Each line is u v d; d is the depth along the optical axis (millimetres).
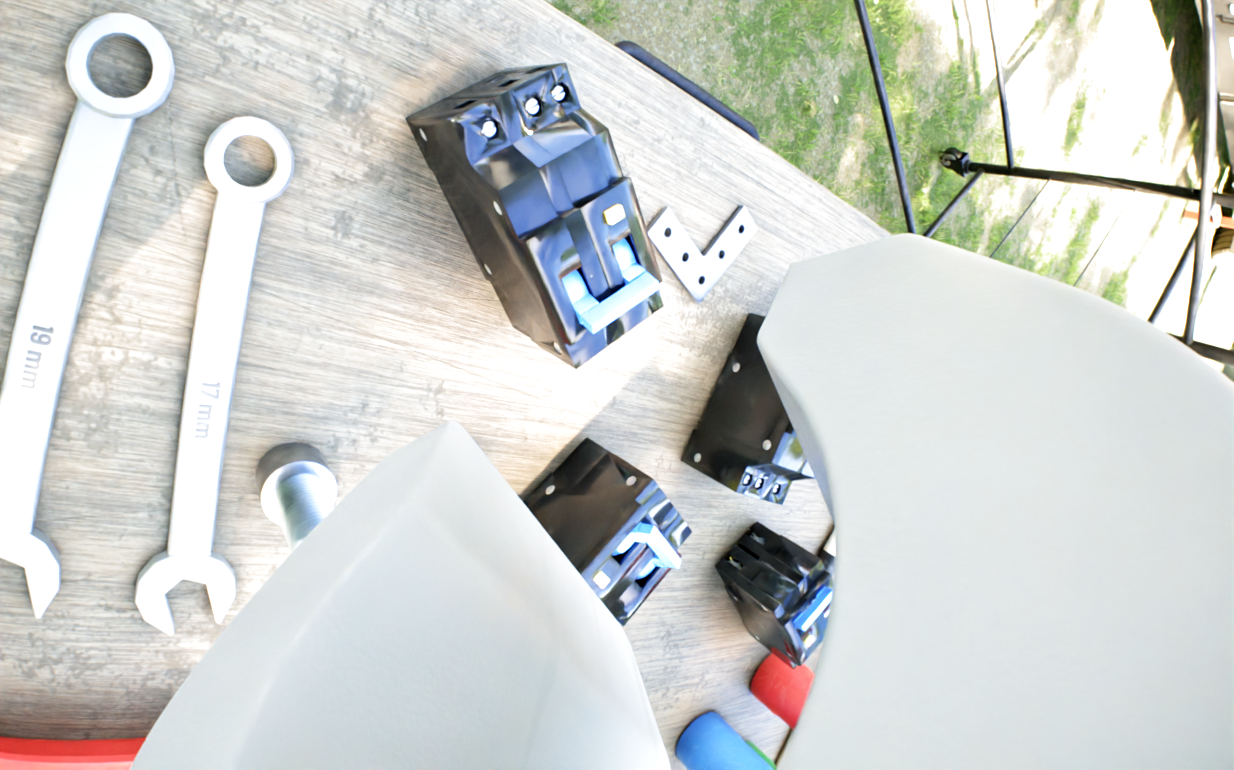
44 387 199
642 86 310
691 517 435
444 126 220
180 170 211
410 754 58
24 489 203
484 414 315
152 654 253
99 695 243
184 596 255
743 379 389
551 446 346
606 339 266
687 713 513
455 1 247
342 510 78
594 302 248
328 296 256
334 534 71
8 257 187
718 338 396
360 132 243
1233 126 2625
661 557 316
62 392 208
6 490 199
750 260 391
